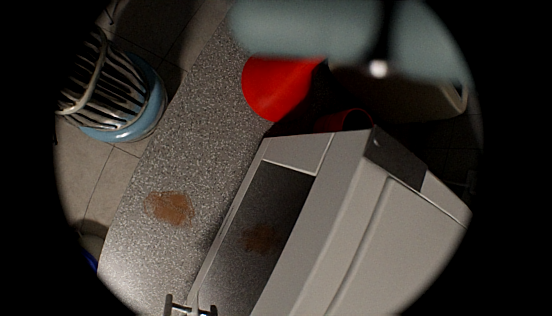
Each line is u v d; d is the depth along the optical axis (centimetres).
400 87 32.9
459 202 16.6
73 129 92.0
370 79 35.3
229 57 35.4
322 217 12.8
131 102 68.8
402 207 13.2
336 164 14.1
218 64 34.8
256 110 36.5
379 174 12.5
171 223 32.5
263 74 32.4
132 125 83.0
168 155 32.3
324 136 17.4
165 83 108.6
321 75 42.0
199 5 113.4
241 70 36.2
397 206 13.0
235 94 35.9
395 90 34.2
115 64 54.0
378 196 12.5
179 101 32.8
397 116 41.2
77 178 93.0
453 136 43.2
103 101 56.0
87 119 55.4
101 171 97.8
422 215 14.1
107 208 98.7
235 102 36.0
